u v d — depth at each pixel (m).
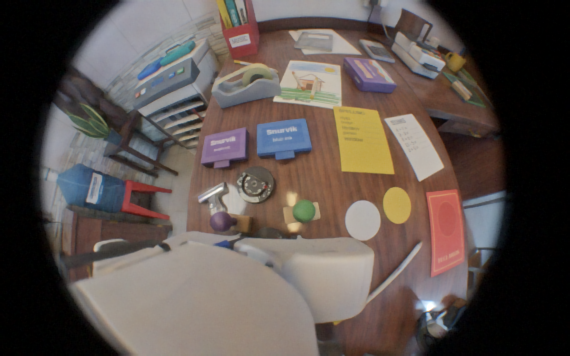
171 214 1.053
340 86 0.271
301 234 0.190
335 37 0.375
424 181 0.177
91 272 0.278
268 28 0.444
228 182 0.234
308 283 0.068
